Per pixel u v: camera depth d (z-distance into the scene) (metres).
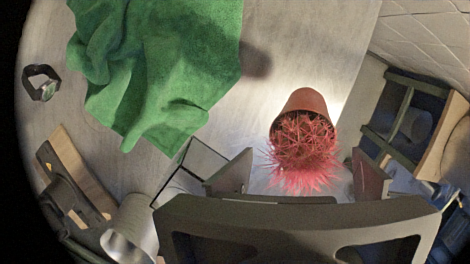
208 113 0.266
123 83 0.228
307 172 0.146
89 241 0.316
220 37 0.239
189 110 0.248
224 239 0.060
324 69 0.276
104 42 0.177
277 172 0.148
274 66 0.269
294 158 0.148
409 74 1.084
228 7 0.227
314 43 0.267
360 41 0.272
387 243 0.064
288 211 0.069
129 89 0.251
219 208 0.071
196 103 0.265
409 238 0.057
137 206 0.259
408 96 0.942
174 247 0.064
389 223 0.052
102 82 0.201
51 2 0.202
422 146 1.370
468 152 0.560
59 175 0.247
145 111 0.211
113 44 0.197
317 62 0.273
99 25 0.188
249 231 0.059
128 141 0.229
